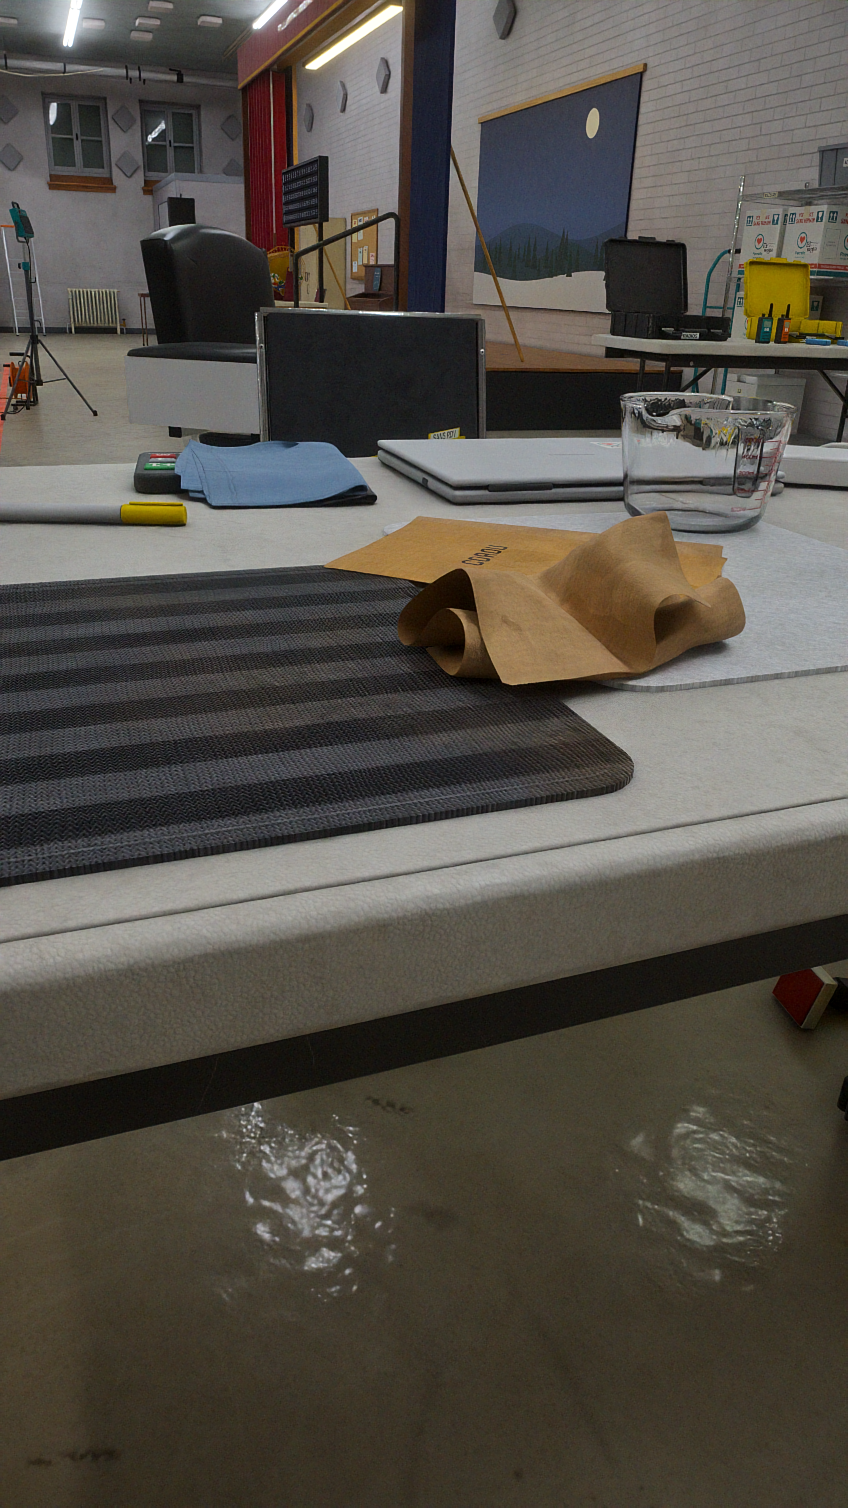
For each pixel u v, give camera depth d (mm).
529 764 349
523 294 9421
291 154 9440
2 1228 1015
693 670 444
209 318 2276
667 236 7267
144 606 501
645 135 7358
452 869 293
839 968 1468
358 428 1658
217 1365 894
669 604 457
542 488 791
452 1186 1087
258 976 270
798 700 423
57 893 272
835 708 416
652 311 4389
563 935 304
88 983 252
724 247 6695
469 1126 1166
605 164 7863
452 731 373
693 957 381
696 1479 818
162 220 16143
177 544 633
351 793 325
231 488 757
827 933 405
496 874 293
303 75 15307
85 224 16666
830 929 404
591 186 8093
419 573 569
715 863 315
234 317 2368
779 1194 1090
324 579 558
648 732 386
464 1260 1003
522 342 9603
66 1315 932
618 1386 889
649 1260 1010
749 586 578
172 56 15424
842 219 5238
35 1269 974
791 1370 907
